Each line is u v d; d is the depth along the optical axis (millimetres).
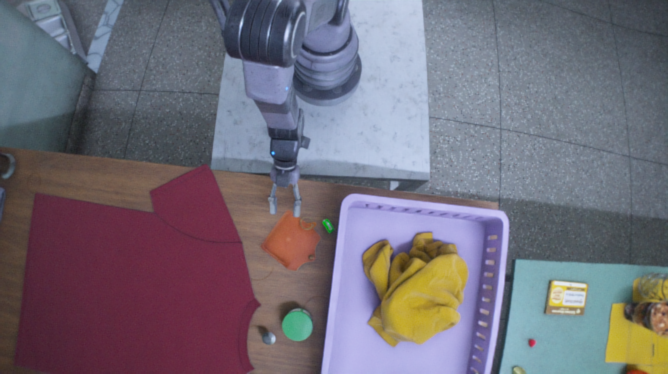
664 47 1843
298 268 847
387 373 805
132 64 1780
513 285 881
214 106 1741
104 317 816
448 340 816
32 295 819
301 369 811
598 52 1823
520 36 1820
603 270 884
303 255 843
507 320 873
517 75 1781
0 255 838
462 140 1723
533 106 1756
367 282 837
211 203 863
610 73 1803
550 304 860
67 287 825
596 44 1831
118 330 812
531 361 848
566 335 857
